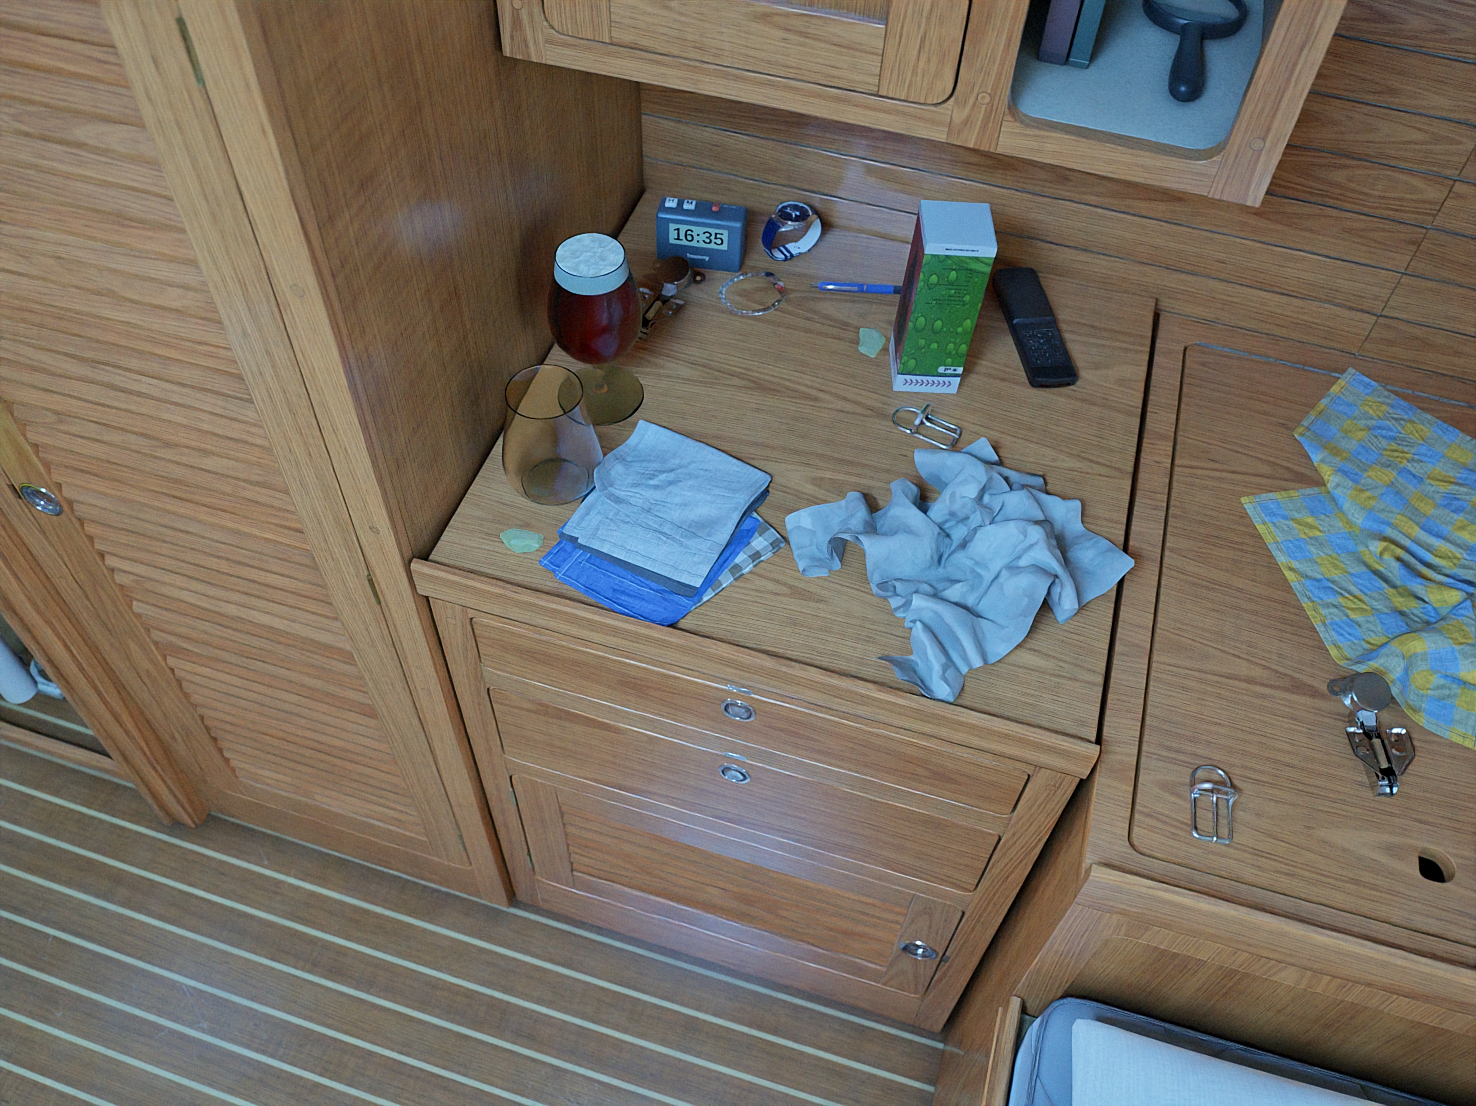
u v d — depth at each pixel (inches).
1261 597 43.89
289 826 66.59
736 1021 62.66
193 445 39.93
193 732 59.97
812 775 45.42
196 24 26.38
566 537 43.44
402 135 34.01
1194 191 34.93
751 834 50.93
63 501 45.55
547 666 45.10
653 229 54.57
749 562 42.77
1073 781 40.35
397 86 33.05
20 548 49.18
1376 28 41.76
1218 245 50.08
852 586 42.69
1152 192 49.18
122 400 39.36
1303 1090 36.04
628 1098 60.19
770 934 59.17
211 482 41.56
